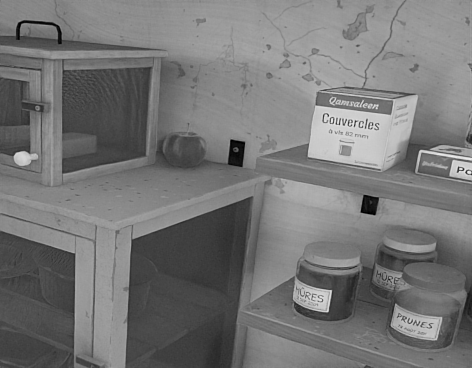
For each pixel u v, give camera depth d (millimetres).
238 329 1187
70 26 1254
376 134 747
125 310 875
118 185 957
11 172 959
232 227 1074
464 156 723
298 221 1105
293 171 775
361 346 792
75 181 960
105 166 1006
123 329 883
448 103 929
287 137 1075
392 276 907
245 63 1079
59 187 926
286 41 1032
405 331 787
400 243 895
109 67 954
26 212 888
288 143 1077
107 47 998
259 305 887
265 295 921
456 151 749
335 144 774
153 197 907
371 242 1045
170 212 900
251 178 1052
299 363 1183
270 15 1035
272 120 1081
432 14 910
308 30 1009
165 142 1077
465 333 845
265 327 856
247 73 1082
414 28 927
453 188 700
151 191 937
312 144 789
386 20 944
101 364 872
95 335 880
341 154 774
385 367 779
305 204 1090
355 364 1122
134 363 945
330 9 983
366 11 956
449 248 982
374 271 935
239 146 1118
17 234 910
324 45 1002
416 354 781
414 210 995
